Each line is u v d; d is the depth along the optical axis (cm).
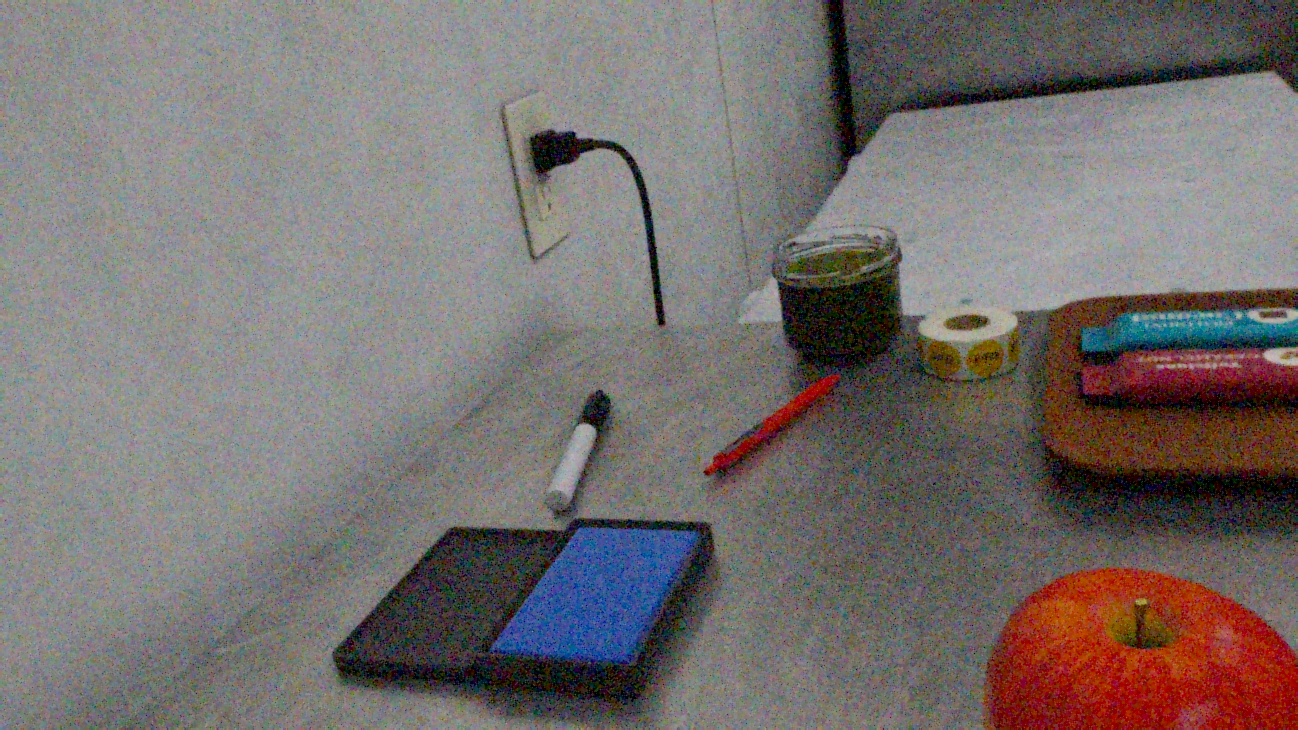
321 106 61.4
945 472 55.5
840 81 197.3
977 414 60.9
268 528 56.5
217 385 53.4
